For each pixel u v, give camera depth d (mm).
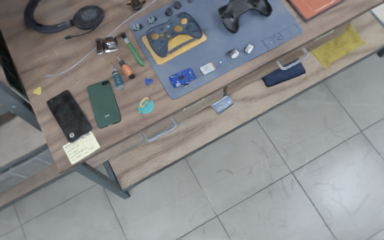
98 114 985
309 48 1200
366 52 1674
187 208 1623
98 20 1077
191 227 1592
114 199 1653
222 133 1565
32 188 1557
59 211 1645
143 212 1625
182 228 1592
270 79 1624
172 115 1086
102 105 994
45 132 983
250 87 1638
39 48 1082
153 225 1603
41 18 1121
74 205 1651
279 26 1066
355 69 1833
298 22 1072
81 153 954
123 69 1025
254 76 1160
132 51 1050
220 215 1605
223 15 1062
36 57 1071
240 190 1640
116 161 1542
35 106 1013
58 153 959
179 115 1115
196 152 1715
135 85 1022
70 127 974
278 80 1621
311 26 1065
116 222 1615
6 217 1646
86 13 1088
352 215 1578
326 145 1697
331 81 1816
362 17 1744
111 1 1132
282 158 1687
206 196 1640
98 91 1010
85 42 1082
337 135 1712
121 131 973
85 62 1057
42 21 1117
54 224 1625
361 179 1633
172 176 1679
